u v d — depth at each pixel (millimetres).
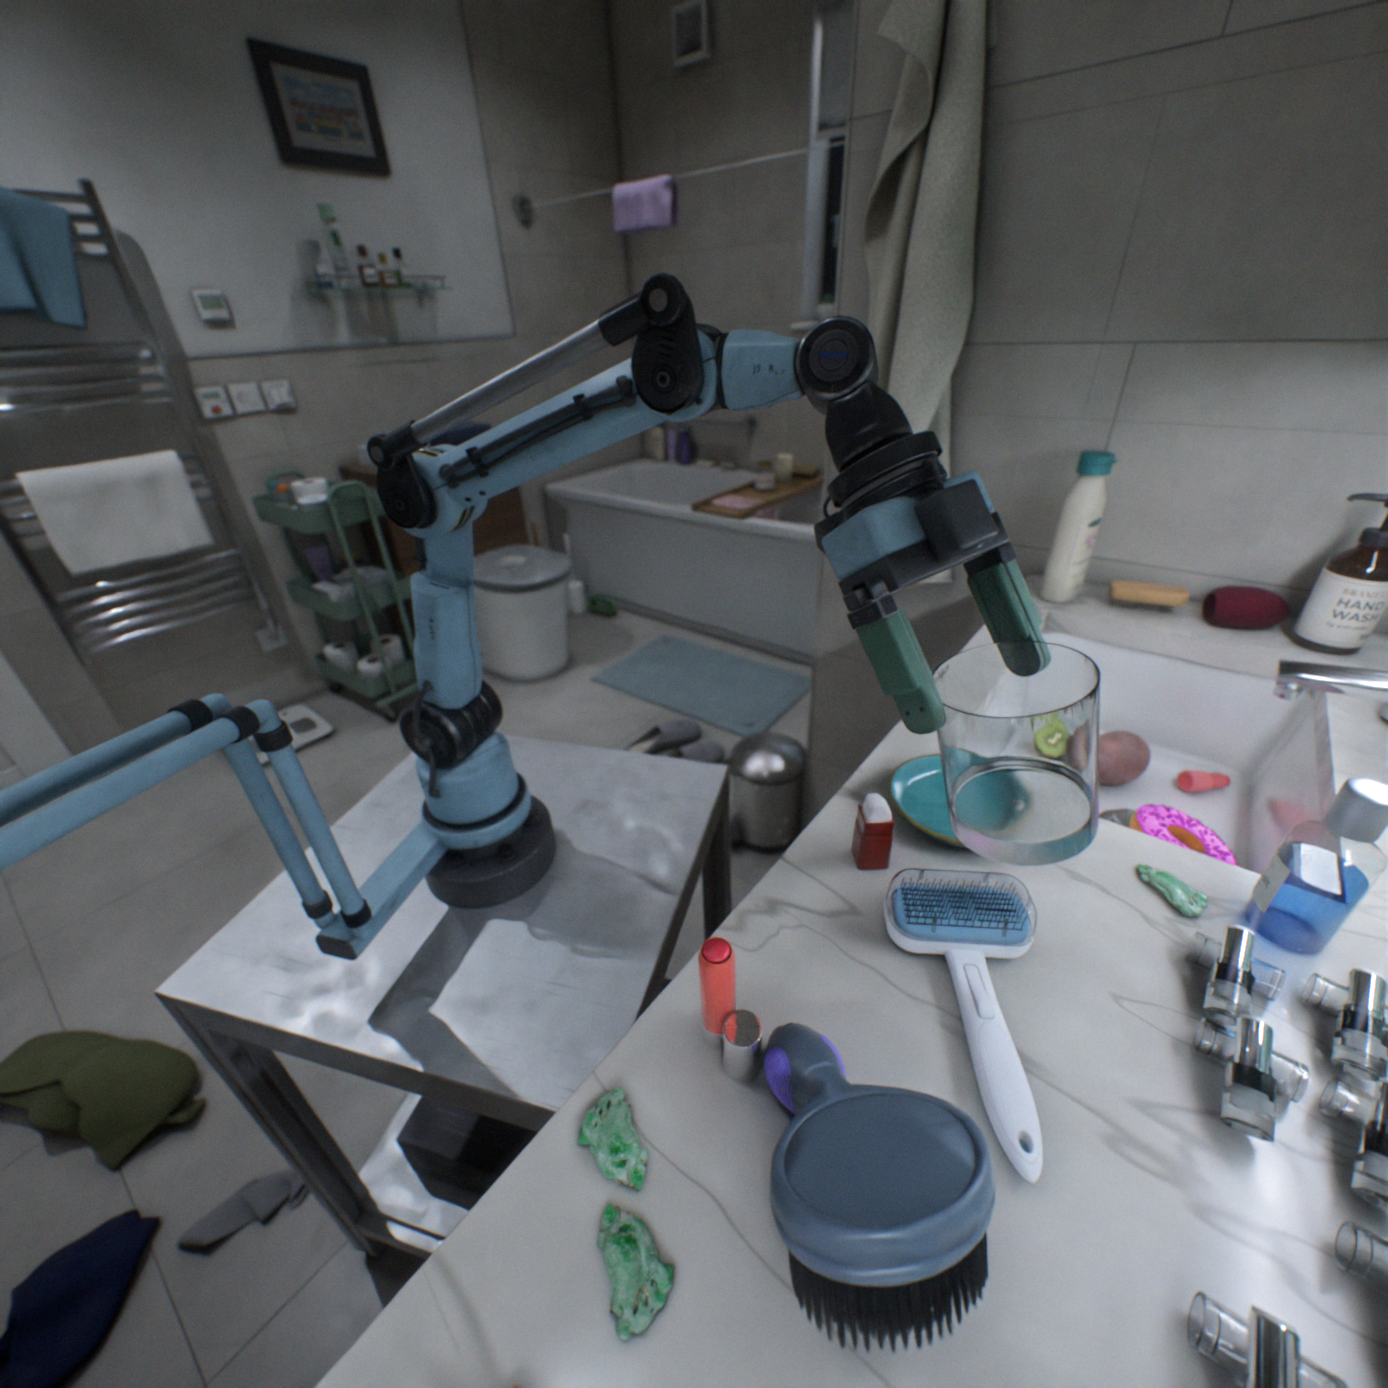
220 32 1794
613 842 803
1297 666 598
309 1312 943
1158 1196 324
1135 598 904
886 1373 275
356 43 2041
